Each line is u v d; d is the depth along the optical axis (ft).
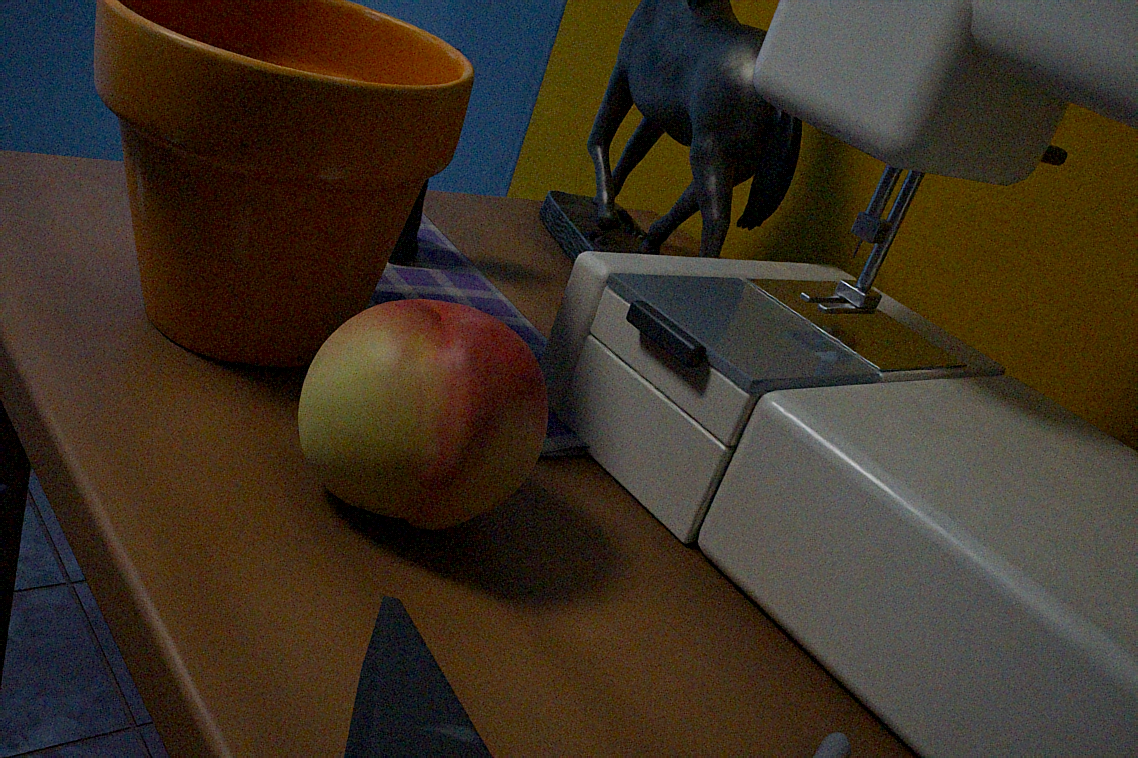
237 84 1.185
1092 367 2.193
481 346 1.156
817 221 2.680
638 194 3.143
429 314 1.222
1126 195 2.132
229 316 1.392
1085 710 1.027
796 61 1.437
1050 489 1.315
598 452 1.526
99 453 1.190
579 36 3.309
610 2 3.203
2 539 0.334
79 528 1.140
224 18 1.536
